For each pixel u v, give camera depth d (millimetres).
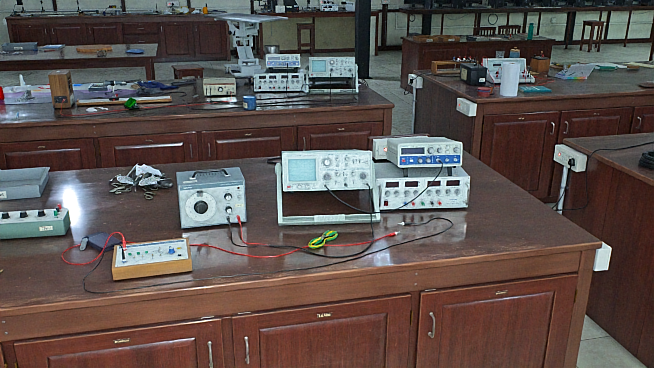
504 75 4427
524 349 2257
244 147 4068
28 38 10616
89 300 1792
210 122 3973
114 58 6705
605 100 4615
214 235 2203
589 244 2157
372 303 2032
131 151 3903
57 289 1841
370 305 2032
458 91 4622
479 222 2321
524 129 4520
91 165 3875
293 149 4176
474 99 4373
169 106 4106
